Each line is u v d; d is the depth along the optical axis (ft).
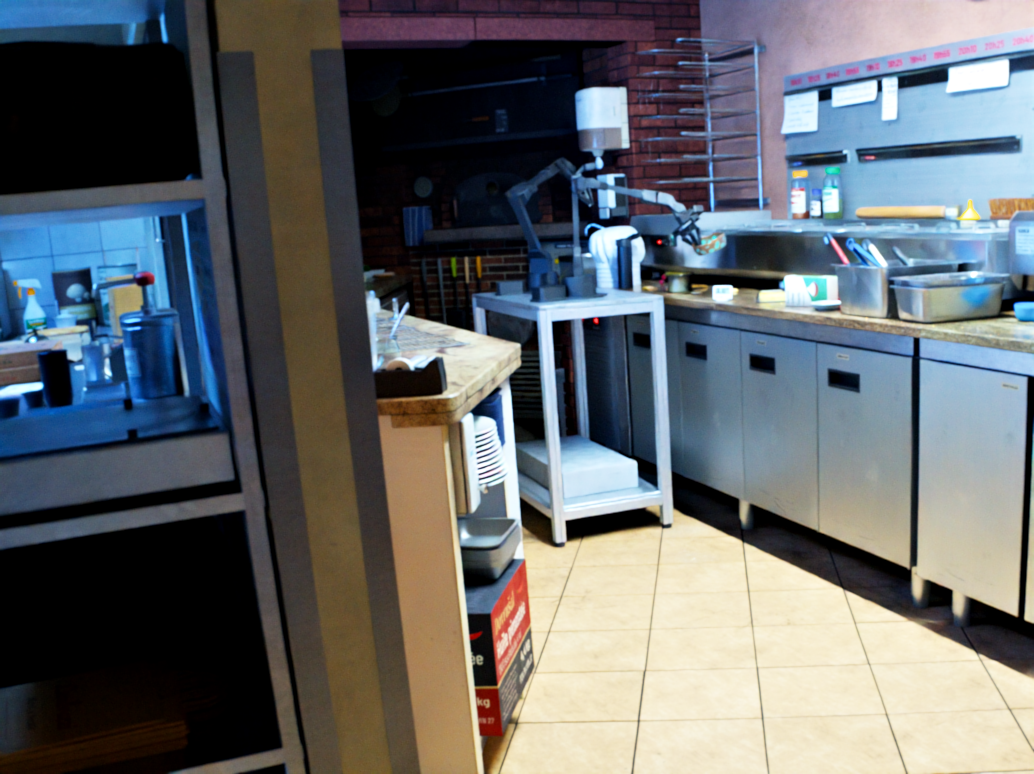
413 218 21.069
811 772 7.951
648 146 17.173
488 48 18.909
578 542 13.745
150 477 4.569
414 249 21.495
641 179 17.250
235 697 5.516
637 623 11.003
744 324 12.448
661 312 13.410
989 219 11.953
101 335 8.131
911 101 13.058
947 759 8.001
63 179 4.194
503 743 8.644
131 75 4.210
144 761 4.861
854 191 14.371
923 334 9.581
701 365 13.481
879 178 13.864
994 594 9.399
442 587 7.189
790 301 11.897
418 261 21.532
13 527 4.271
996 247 10.335
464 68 18.675
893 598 11.287
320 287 4.573
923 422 9.903
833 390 11.085
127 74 4.202
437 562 7.145
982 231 10.464
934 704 8.892
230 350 4.498
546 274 14.765
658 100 17.080
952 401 9.504
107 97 4.175
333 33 4.366
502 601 8.046
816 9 14.396
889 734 8.442
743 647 10.273
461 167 20.623
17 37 13.342
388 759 5.167
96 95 4.147
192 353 7.195
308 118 4.400
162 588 5.969
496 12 15.703
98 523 4.409
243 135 4.301
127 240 14.503
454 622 7.249
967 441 9.412
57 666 5.807
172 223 6.962
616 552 13.276
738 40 15.554
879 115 13.640
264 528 4.717
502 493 8.963
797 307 11.763
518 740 8.684
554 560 13.098
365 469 4.823
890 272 10.185
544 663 10.147
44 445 4.516
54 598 5.723
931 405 9.765
